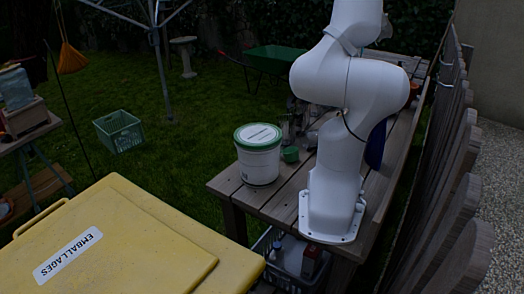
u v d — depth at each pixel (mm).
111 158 2455
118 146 2461
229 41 4830
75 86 4699
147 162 2362
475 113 396
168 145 2618
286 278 1152
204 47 5274
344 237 619
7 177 2258
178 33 5586
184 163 2307
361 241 614
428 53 2989
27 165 2410
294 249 1285
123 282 419
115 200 597
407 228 999
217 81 4088
